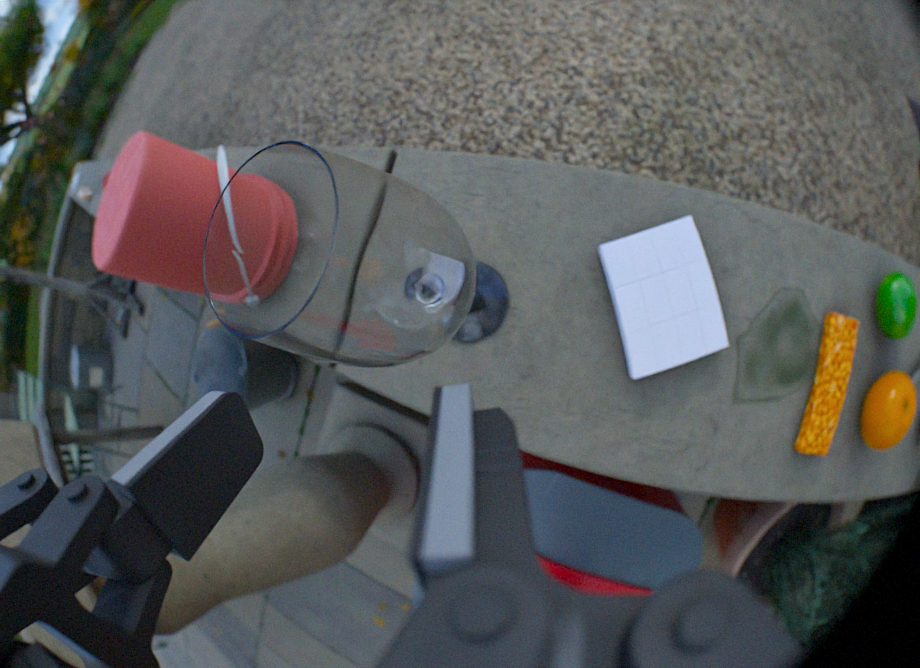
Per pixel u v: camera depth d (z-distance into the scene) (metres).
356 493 0.525
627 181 0.241
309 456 0.584
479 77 0.857
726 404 0.164
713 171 0.530
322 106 1.127
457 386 0.057
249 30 1.670
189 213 0.274
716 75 0.538
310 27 1.329
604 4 0.716
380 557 0.766
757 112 0.473
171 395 1.398
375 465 0.665
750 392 0.154
